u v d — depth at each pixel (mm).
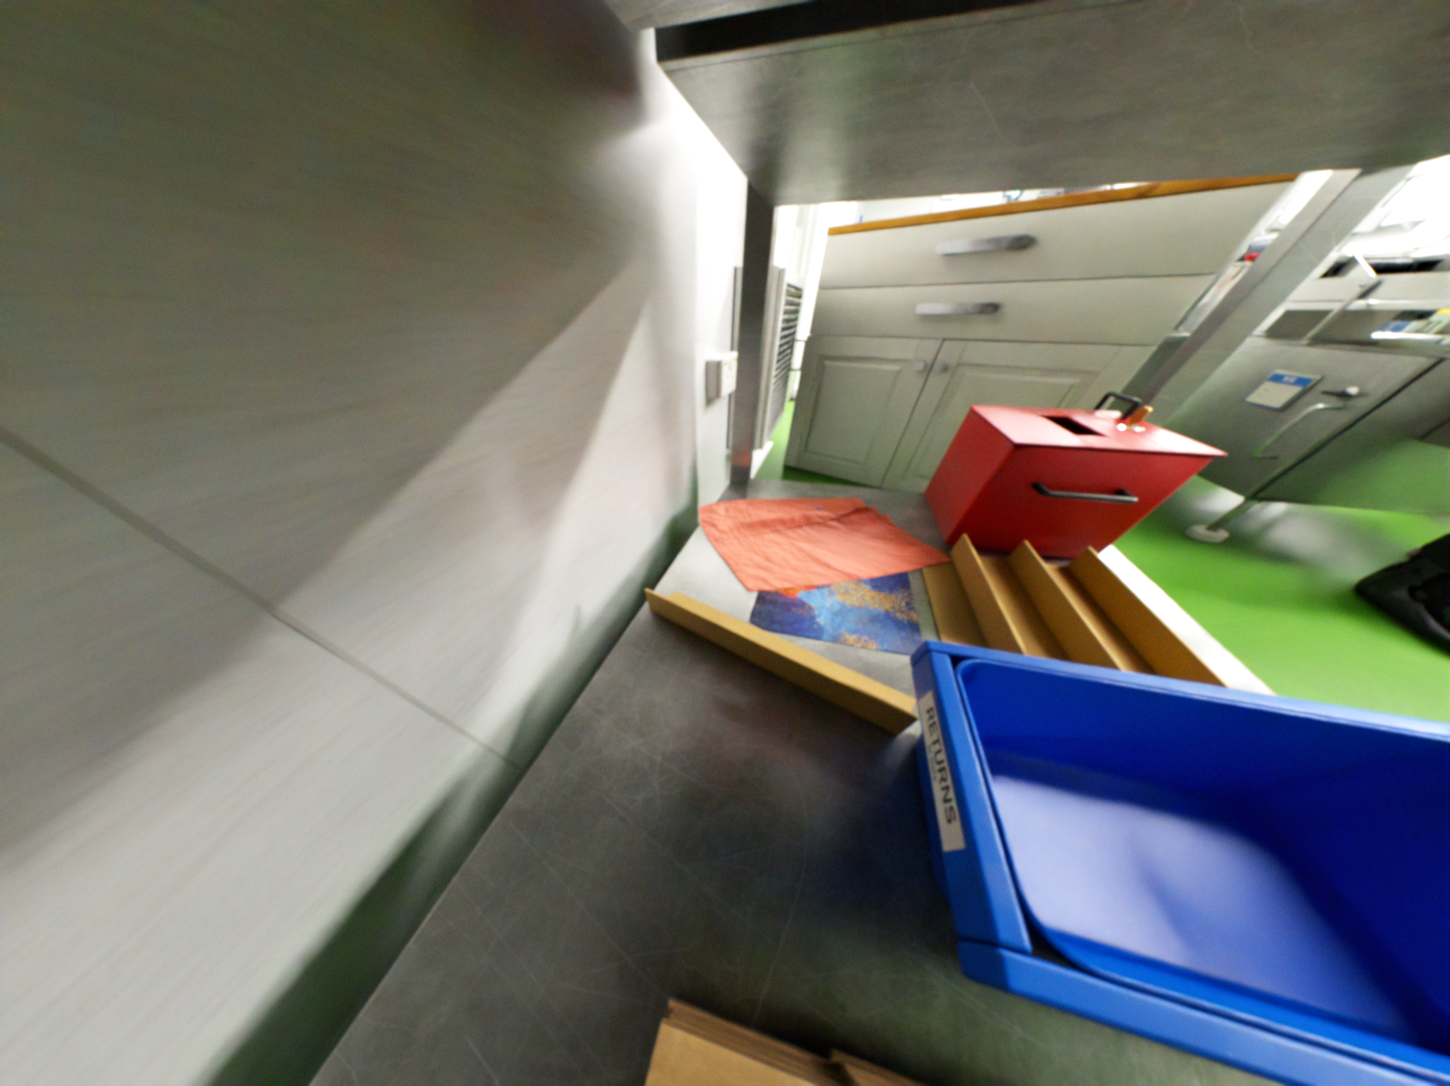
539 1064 187
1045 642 415
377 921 298
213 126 140
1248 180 572
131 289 132
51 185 115
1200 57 194
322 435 193
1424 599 691
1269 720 228
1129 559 893
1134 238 664
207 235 145
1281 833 263
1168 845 258
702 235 577
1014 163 335
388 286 205
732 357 778
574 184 312
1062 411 588
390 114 188
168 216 136
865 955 218
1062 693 256
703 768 307
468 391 265
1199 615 730
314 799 231
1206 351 485
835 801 286
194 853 184
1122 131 276
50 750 138
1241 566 866
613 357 426
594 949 220
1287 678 605
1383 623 708
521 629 384
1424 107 245
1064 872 246
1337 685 593
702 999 204
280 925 229
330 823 244
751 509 700
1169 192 618
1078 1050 189
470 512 290
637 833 269
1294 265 416
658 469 629
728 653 410
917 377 997
